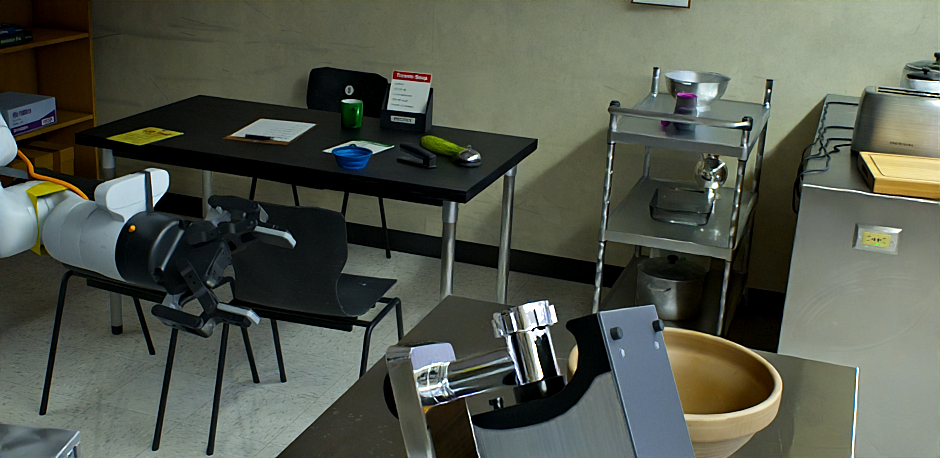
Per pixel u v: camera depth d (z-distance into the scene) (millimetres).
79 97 5217
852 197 2914
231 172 3667
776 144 4325
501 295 4129
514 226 4795
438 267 4849
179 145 3677
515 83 4618
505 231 4053
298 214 2933
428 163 3552
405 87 4056
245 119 4076
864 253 2943
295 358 3909
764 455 1559
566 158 4632
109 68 5283
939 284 2900
